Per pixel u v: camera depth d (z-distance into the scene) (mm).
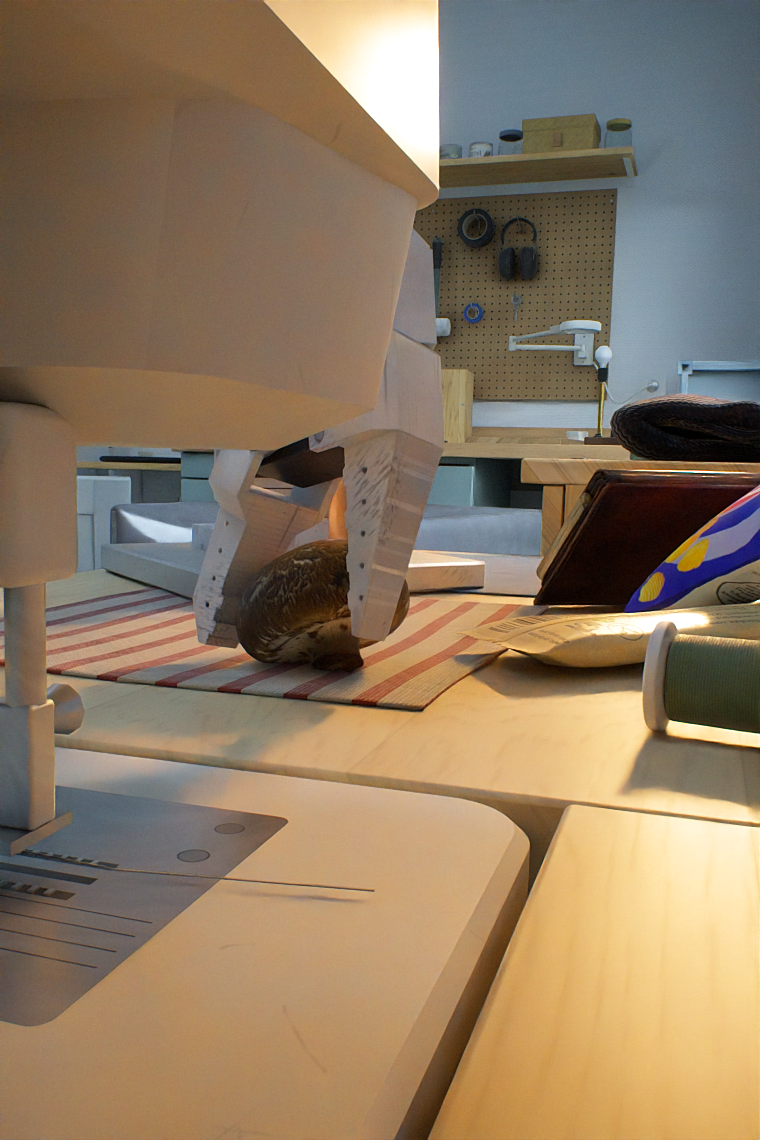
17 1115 111
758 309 3084
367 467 316
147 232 112
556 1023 132
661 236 3149
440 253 3292
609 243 3174
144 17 93
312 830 199
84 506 2478
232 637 363
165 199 112
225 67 106
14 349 116
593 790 228
